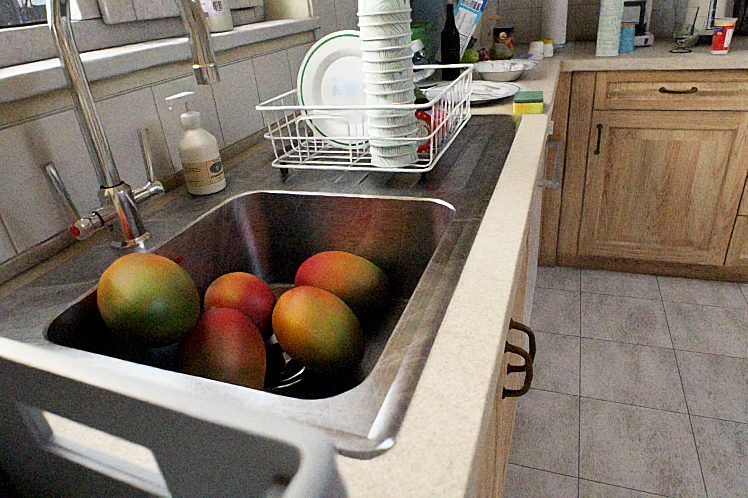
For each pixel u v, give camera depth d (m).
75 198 0.685
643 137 1.814
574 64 1.757
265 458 0.167
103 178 0.618
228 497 0.191
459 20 1.586
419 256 0.755
